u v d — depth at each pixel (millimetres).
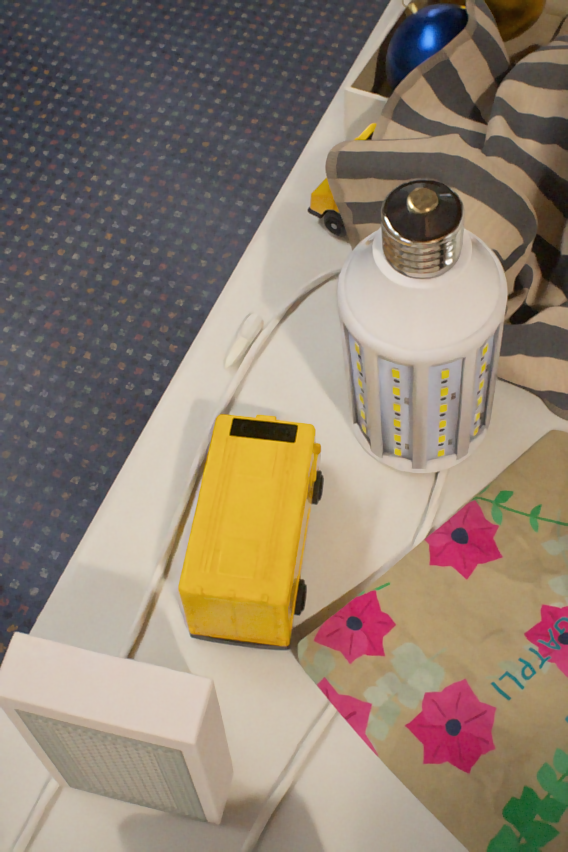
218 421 406
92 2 1860
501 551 420
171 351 1417
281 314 487
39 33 1814
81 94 1717
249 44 1778
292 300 491
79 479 1311
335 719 386
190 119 1674
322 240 516
